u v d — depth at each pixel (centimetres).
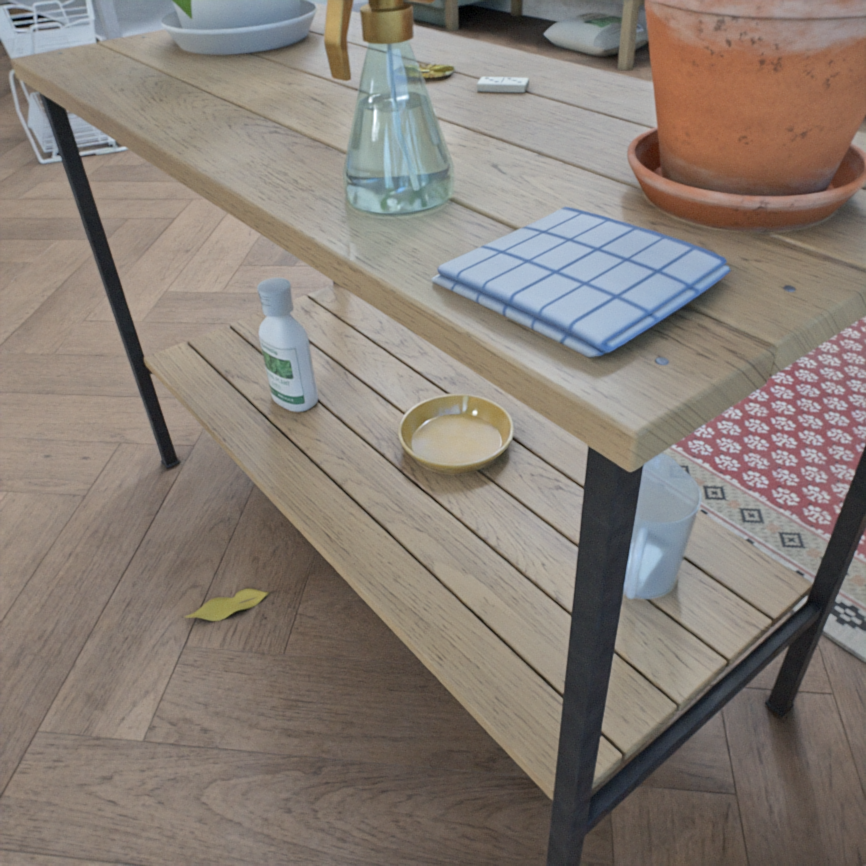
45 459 140.4
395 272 47.8
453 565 87.6
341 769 92.6
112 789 91.8
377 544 90.5
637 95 73.9
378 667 103.4
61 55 97.7
